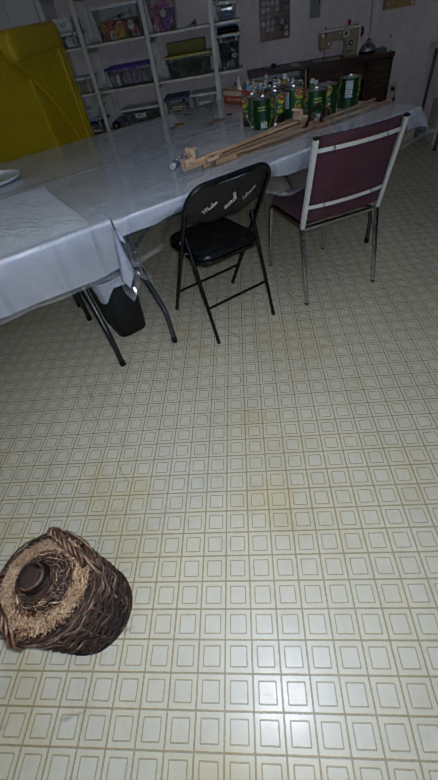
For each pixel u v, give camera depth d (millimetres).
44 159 2126
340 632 1002
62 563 866
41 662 1043
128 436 1567
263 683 949
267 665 973
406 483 1267
